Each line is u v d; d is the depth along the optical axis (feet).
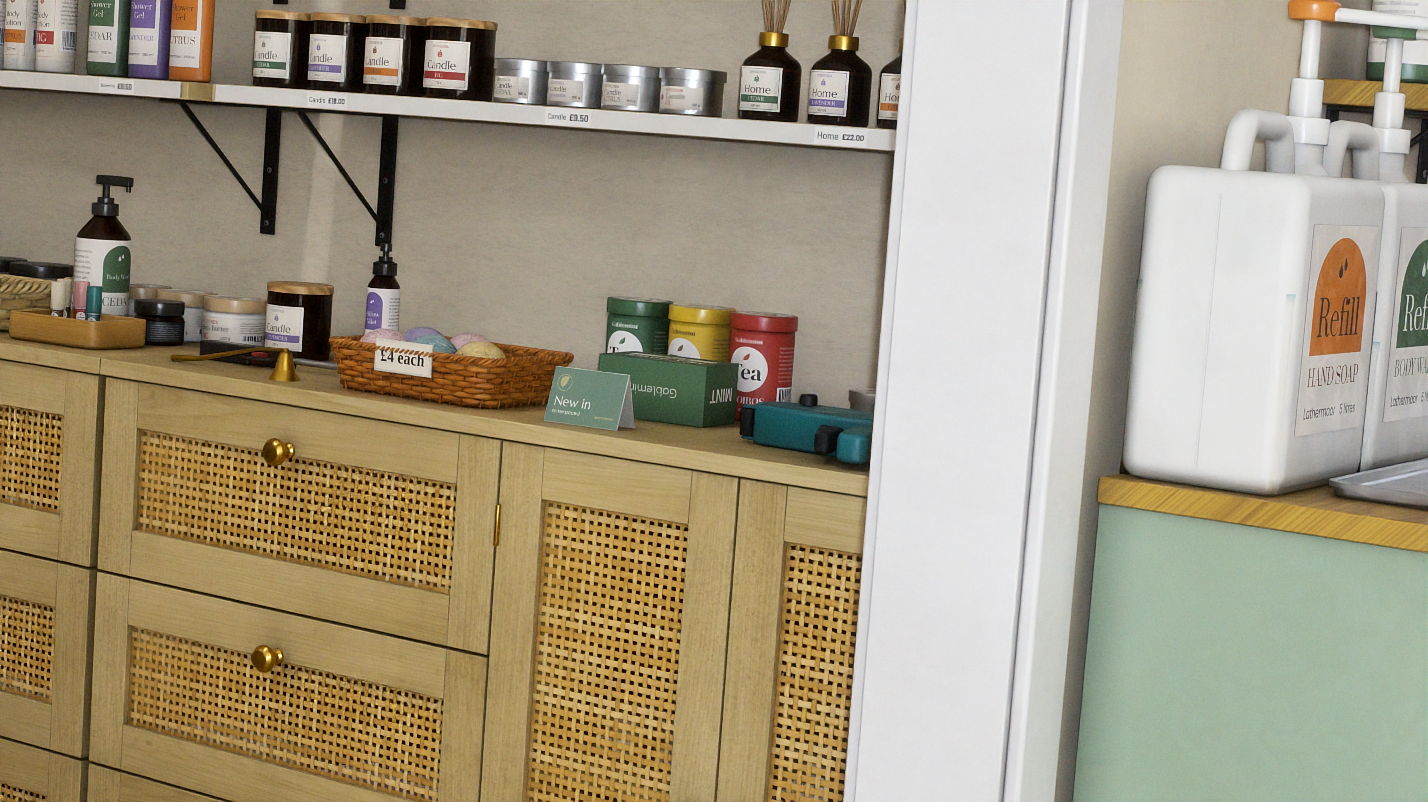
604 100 9.185
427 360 9.126
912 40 6.197
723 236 9.750
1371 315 6.485
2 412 10.255
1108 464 6.451
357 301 10.778
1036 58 5.995
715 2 9.720
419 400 9.206
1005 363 6.078
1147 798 6.266
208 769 9.675
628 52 9.953
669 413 9.049
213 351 10.066
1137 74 6.324
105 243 10.628
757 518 8.257
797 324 9.317
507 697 8.859
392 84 9.735
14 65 10.857
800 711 8.237
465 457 8.911
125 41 10.586
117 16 10.556
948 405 6.168
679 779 8.475
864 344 9.432
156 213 11.408
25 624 10.240
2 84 10.762
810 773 8.225
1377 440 6.638
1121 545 6.274
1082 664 6.463
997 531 6.111
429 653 9.044
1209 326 6.141
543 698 8.806
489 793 8.923
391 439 9.094
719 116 9.069
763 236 9.651
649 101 9.147
